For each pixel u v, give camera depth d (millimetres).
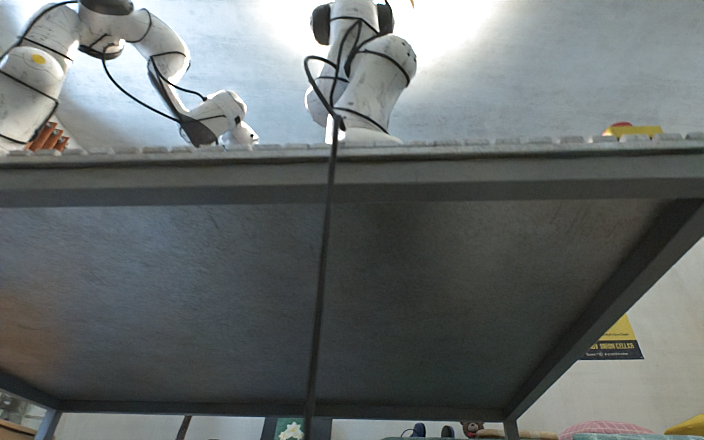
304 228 667
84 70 2397
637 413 2484
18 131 868
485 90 2400
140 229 686
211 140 1132
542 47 2182
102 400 1600
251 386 1382
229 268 775
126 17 1130
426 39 2171
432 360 1124
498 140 534
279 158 546
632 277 684
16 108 862
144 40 1143
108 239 713
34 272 816
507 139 534
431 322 932
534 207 605
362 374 1241
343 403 1512
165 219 661
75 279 832
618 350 2707
